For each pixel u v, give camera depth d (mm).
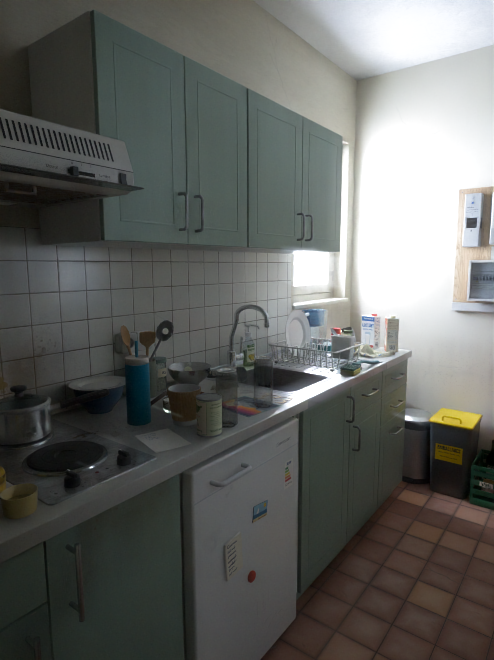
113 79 1210
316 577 2020
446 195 2834
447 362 2944
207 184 1531
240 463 1355
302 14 2274
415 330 3045
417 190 2935
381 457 2393
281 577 1610
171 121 1381
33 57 1330
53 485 999
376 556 2174
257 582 1486
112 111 1215
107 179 1059
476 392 2859
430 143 2855
